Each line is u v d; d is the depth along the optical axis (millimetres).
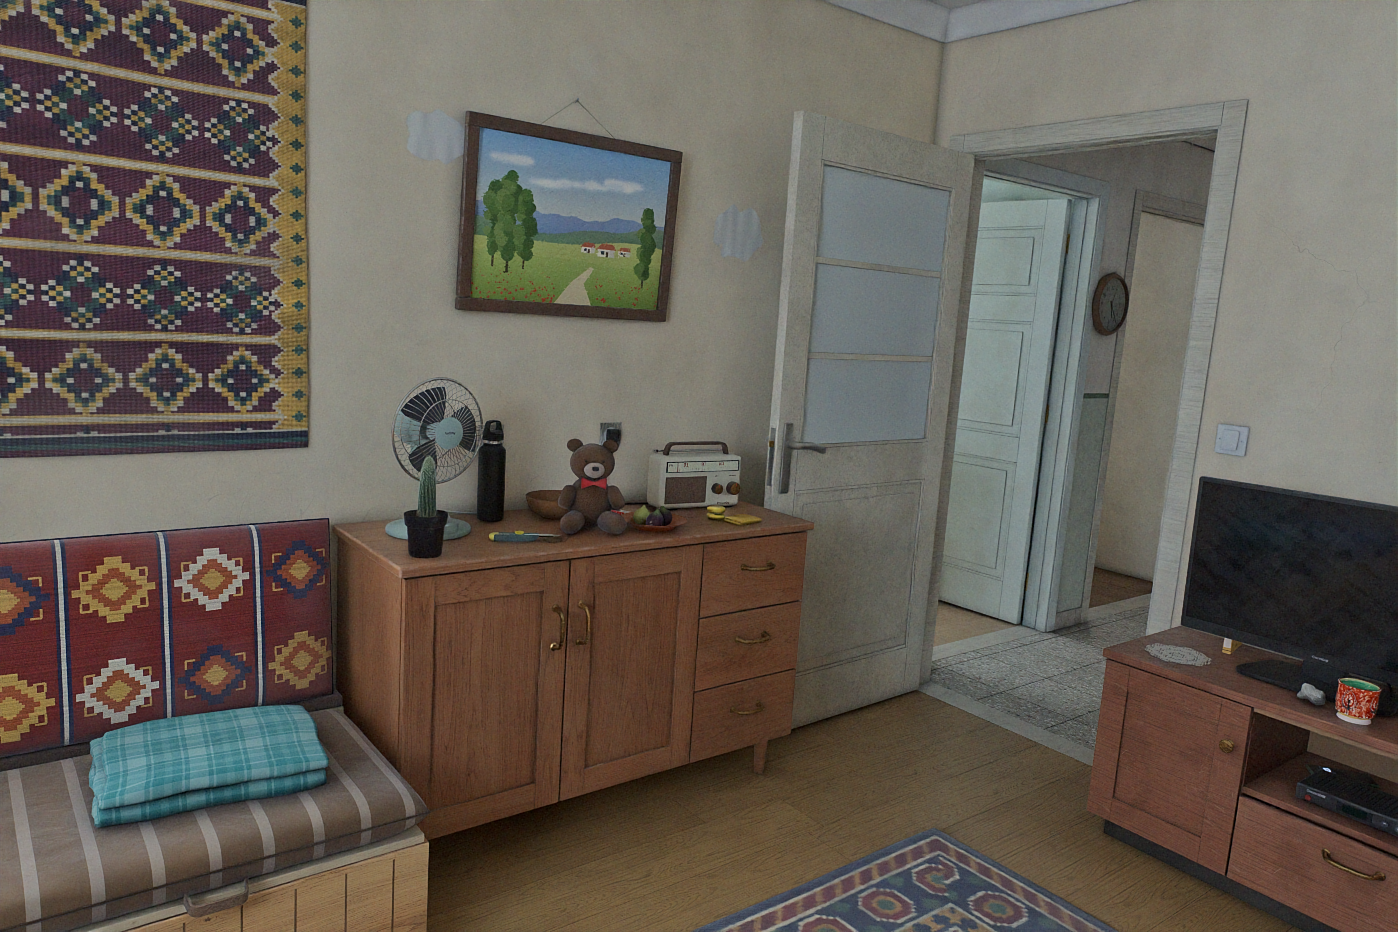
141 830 1778
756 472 3380
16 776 1939
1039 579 4702
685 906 2346
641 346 3000
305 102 2303
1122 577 5899
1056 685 3998
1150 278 5764
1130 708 2693
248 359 2304
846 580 3440
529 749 2441
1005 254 4719
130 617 2092
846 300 3232
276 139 2267
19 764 2016
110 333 2127
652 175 2876
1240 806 2466
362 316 2464
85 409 2121
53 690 2014
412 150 2473
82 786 1916
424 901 2026
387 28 2389
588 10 2710
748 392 3298
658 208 2915
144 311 2160
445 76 2495
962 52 3549
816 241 3074
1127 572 5954
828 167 3079
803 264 3052
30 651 1986
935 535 3802
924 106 3599
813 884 2463
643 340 3001
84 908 1625
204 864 1738
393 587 2210
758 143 3152
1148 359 5794
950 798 2973
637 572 2550
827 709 3485
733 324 3210
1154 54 2998
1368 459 2595
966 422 4941
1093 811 2786
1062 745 3411
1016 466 4726
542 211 2688
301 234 2334
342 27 2326
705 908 2343
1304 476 2718
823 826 2759
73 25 2001
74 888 1625
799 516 3237
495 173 2581
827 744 3294
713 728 2810
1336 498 2451
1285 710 2368
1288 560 2544
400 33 2410
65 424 2103
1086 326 4486
